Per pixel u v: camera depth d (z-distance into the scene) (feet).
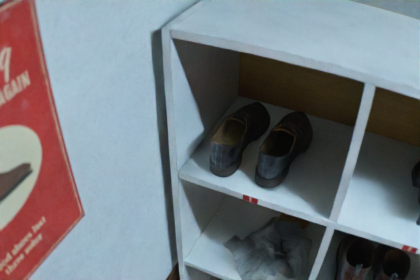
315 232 4.029
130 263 3.173
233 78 3.651
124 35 2.283
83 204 2.382
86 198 2.395
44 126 1.878
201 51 2.890
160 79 2.810
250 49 2.243
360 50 2.193
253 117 3.328
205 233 4.075
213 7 2.672
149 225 3.304
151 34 2.537
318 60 2.088
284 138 3.328
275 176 2.899
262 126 3.399
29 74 1.691
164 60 2.556
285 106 3.728
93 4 1.957
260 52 2.225
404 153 3.211
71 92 2.017
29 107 1.750
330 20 2.526
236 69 3.658
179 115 2.862
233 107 3.752
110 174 2.570
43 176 1.964
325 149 3.277
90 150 2.307
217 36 2.307
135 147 2.764
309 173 3.067
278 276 3.647
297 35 2.324
